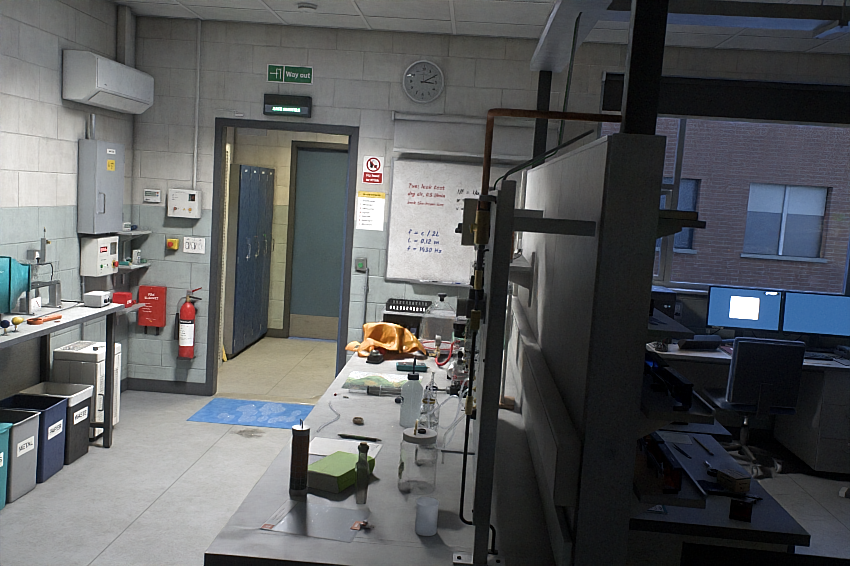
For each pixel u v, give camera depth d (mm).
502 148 5616
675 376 1611
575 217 1930
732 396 4963
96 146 5067
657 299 5362
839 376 5032
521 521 1885
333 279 8445
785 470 5224
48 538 3584
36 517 3789
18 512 3832
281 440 5123
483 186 1628
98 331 5543
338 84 5744
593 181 1683
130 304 5688
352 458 2118
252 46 5754
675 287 5837
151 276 5976
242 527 1753
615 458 1550
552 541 1747
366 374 3251
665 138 1482
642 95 1480
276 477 2059
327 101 5762
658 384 1725
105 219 5254
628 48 1505
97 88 4840
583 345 1655
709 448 2567
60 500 3996
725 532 1942
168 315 6000
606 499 1559
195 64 5792
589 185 1737
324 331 8508
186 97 5821
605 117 1515
